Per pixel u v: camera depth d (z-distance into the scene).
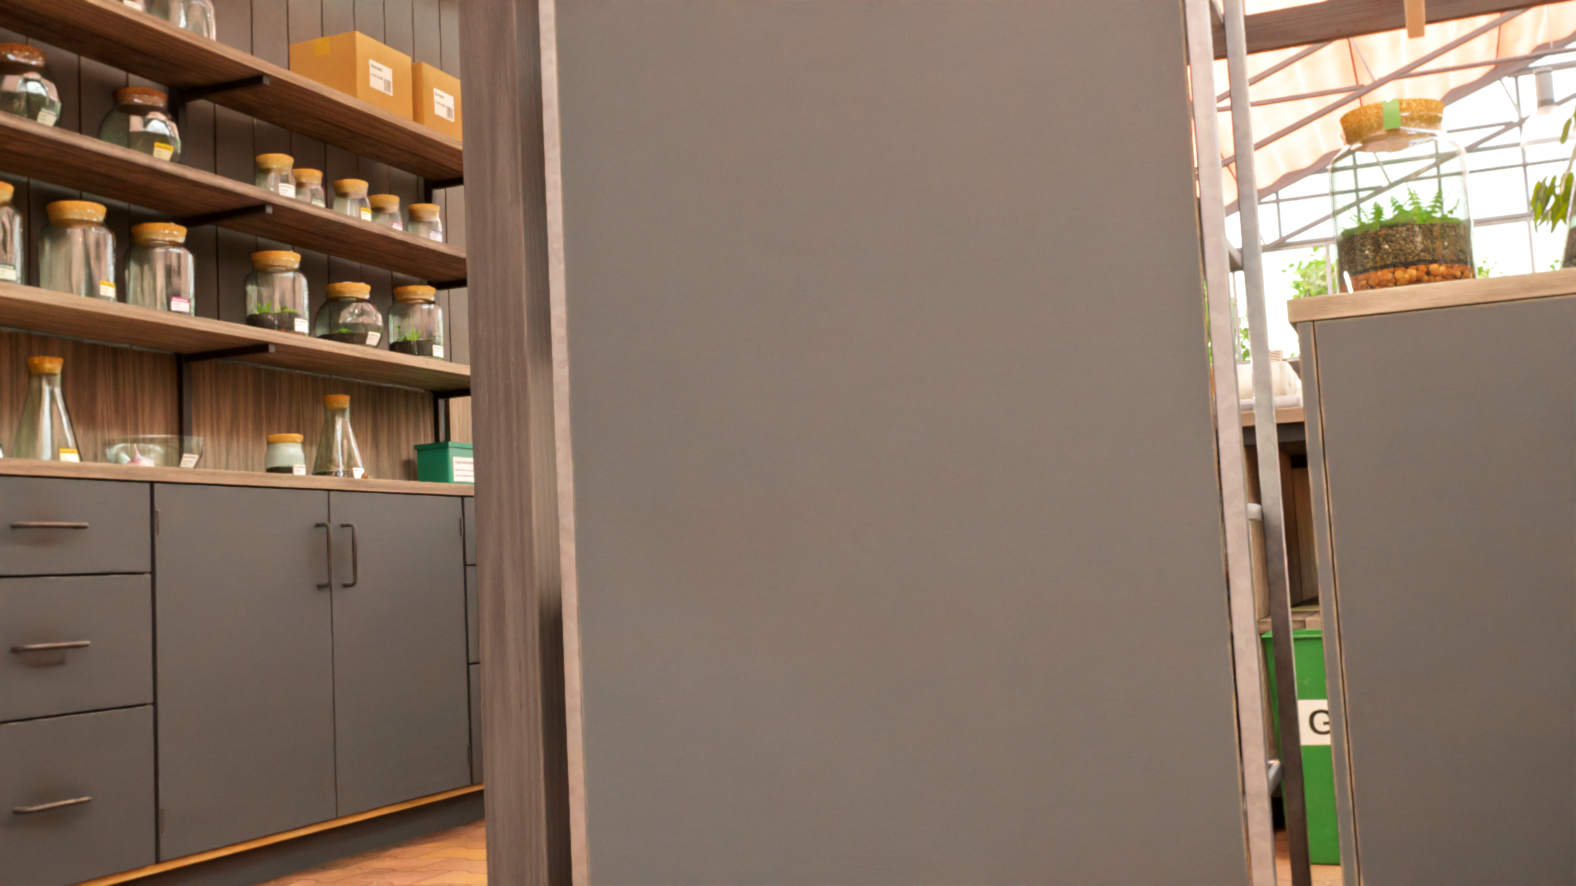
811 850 1.987
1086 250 1.900
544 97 2.215
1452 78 15.717
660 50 2.143
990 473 1.928
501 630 2.214
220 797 3.277
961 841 1.913
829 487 2.008
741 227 2.079
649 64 2.149
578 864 2.117
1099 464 1.878
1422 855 1.716
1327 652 1.766
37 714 2.873
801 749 2.000
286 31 4.369
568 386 2.171
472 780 4.118
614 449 2.132
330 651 3.635
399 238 4.249
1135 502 1.858
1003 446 1.924
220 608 3.321
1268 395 2.222
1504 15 12.283
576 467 2.153
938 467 1.954
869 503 1.986
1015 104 1.946
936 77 1.988
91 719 2.985
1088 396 1.888
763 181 2.071
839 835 1.974
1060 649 1.881
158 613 3.161
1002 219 1.943
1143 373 1.864
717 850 2.036
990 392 1.935
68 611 2.956
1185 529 1.834
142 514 3.144
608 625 2.118
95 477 3.038
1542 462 1.695
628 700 2.099
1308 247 16.599
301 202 3.887
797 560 2.019
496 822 2.197
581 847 2.117
